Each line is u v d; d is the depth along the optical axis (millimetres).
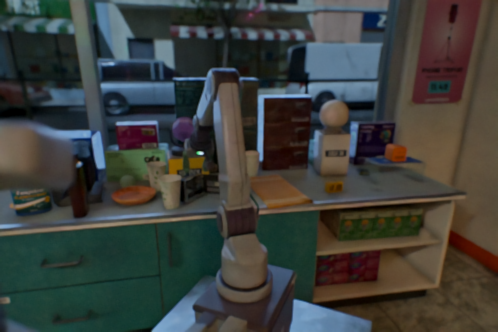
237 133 681
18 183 247
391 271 1583
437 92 1792
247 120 1539
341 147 1504
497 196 1722
